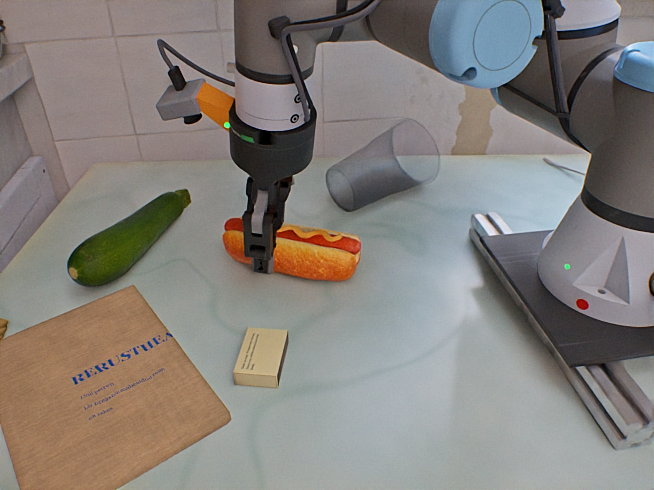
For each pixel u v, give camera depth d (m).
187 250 0.581
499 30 0.268
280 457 0.361
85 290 0.523
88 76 0.747
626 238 0.393
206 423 0.381
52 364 0.431
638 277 0.396
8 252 0.662
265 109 0.393
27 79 0.712
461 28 0.261
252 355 0.422
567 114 0.414
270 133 0.406
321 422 0.385
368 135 0.862
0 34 0.698
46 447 0.363
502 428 0.377
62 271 0.551
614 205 0.391
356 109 0.833
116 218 0.644
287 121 0.404
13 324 0.480
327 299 0.506
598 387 0.373
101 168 0.770
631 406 0.360
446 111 0.864
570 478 0.342
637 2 0.780
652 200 0.371
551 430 0.375
